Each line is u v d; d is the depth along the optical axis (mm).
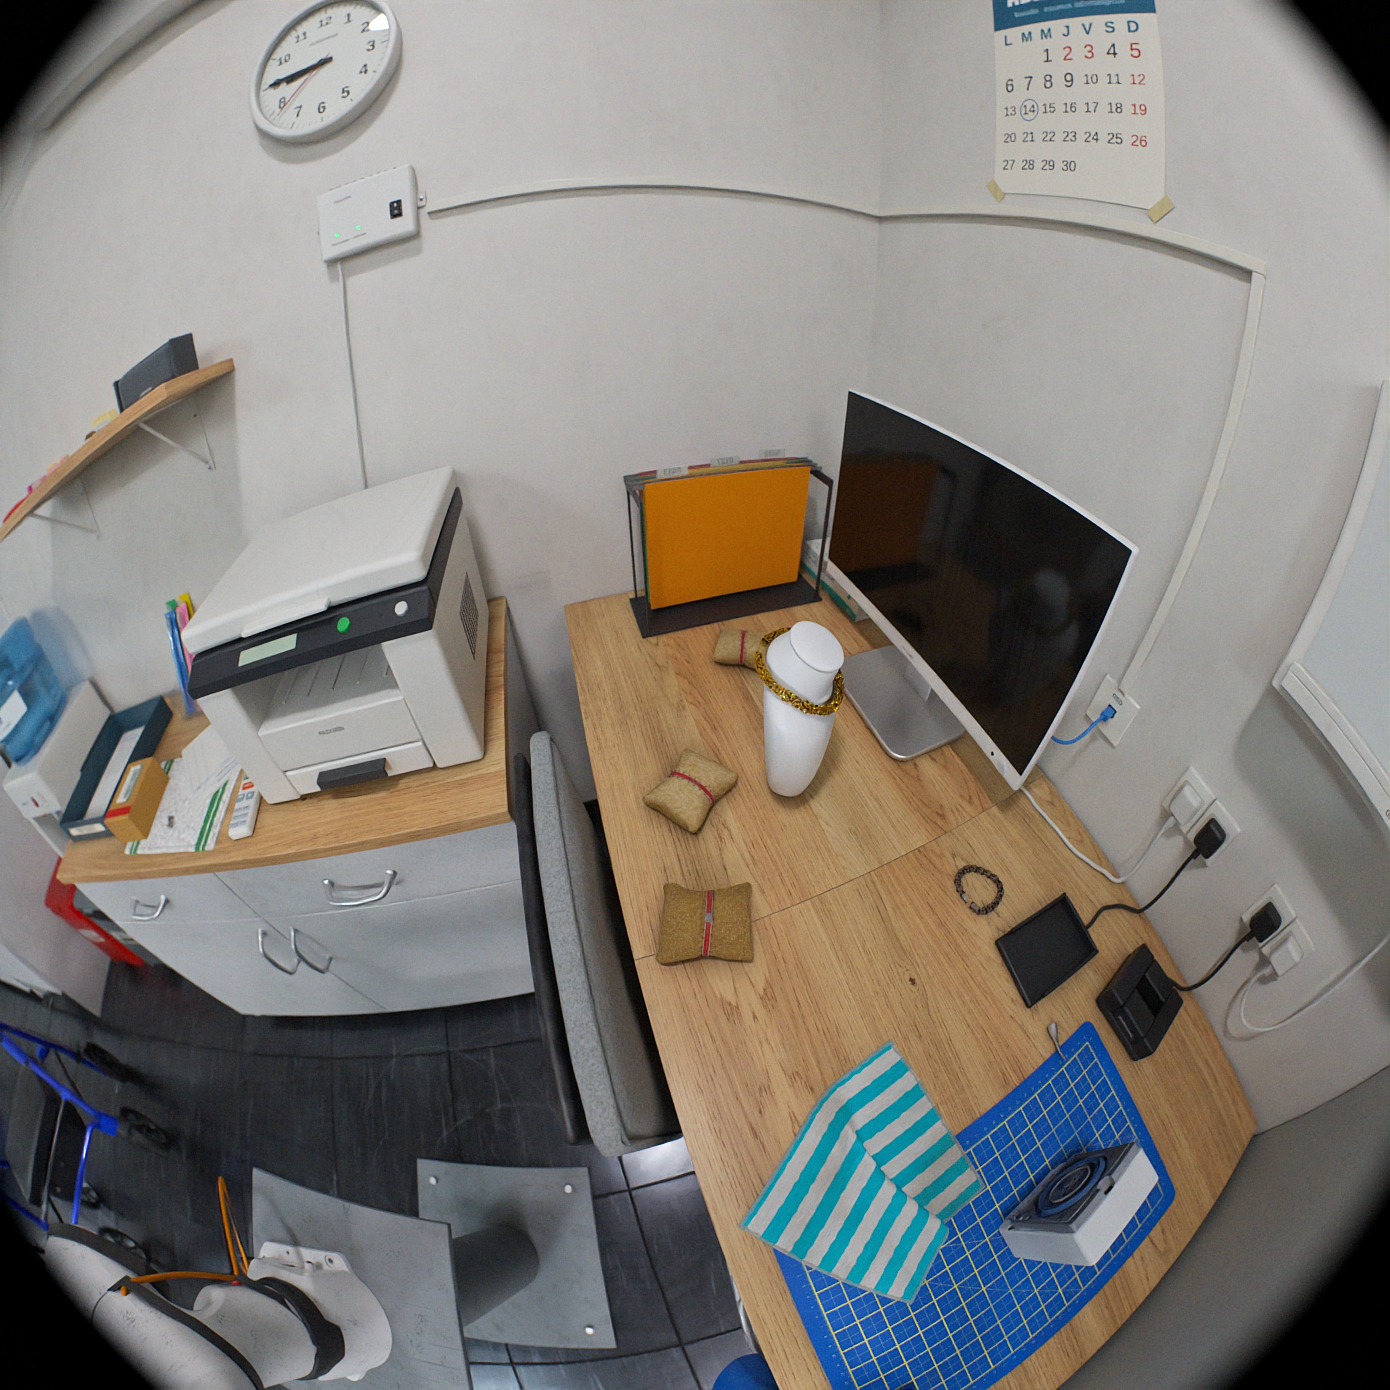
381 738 553
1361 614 128
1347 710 147
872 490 723
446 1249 272
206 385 473
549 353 717
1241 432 254
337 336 556
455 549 658
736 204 642
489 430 758
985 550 523
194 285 361
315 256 459
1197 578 360
